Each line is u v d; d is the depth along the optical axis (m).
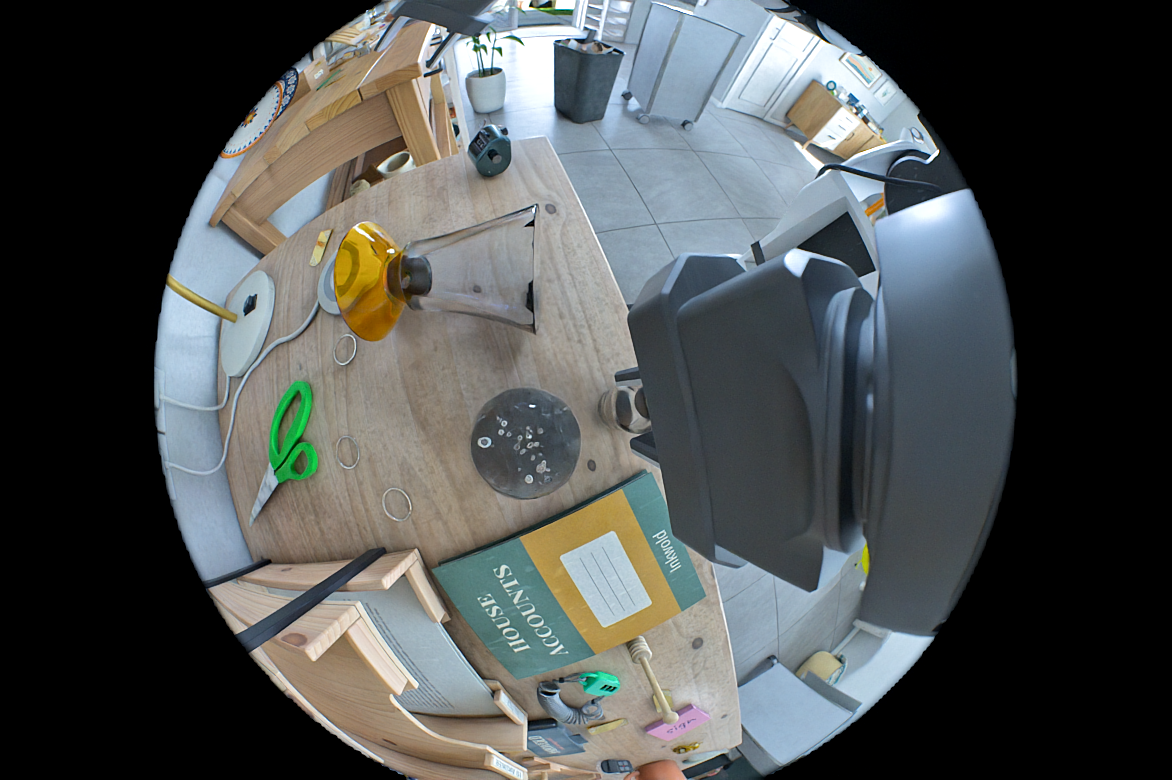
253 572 0.105
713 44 0.623
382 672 0.074
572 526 0.200
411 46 0.159
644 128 1.279
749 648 0.889
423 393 0.215
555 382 0.231
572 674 0.186
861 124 0.986
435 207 0.242
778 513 0.051
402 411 0.210
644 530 0.206
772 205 1.317
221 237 0.135
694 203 1.204
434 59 0.123
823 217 0.194
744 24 0.580
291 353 0.197
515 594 0.185
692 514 0.082
